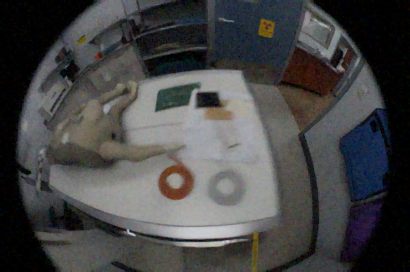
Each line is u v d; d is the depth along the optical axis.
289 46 0.810
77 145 0.178
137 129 0.353
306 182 0.984
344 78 0.912
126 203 0.266
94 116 0.203
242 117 0.349
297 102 1.437
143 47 1.144
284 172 1.052
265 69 1.277
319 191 0.812
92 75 1.002
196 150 0.314
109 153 0.223
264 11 0.405
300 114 1.339
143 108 0.389
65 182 0.285
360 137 0.261
